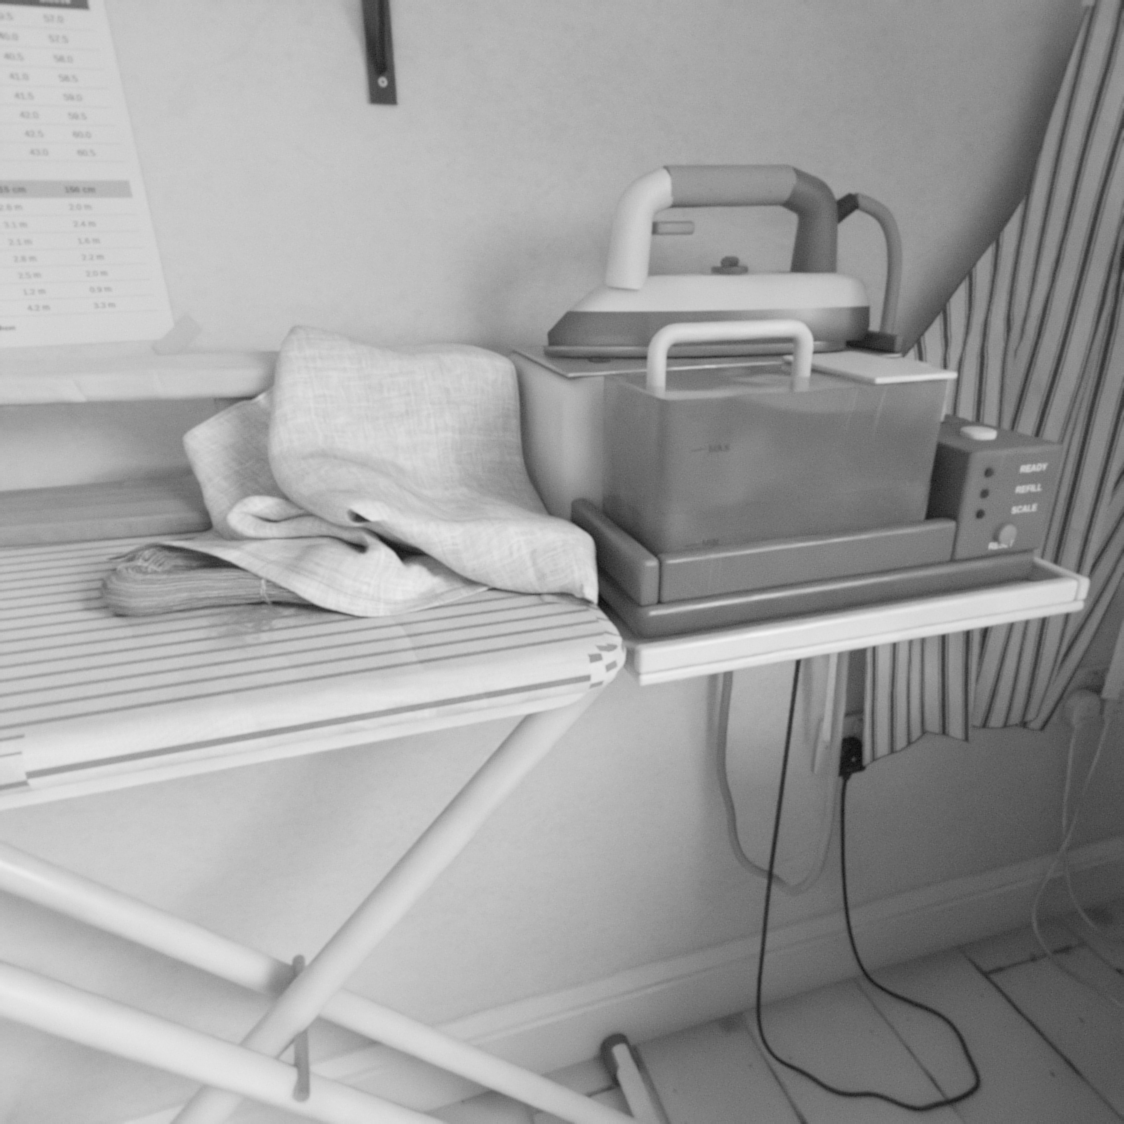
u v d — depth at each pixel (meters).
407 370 0.612
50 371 0.573
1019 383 0.967
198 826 0.883
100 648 0.445
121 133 0.647
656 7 0.735
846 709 1.126
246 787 0.884
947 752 1.223
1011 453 0.529
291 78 0.670
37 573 0.543
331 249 0.723
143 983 0.932
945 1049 1.208
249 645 0.447
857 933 1.282
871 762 1.103
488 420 0.643
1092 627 1.135
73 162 0.645
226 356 0.643
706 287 0.642
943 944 1.364
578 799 1.035
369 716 0.407
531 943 1.099
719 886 1.174
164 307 0.698
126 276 0.682
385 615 0.478
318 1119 0.684
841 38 0.796
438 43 0.693
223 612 0.486
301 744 0.417
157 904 0.902
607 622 0.477
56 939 0.879
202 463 0.606
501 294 0.782
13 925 0.858
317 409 0.581
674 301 0.639
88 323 0.685
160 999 0.947
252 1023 1.000
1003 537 0.547
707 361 0.630
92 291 0.678
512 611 0.485
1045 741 1.285
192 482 0.682
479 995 1.102
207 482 0.601
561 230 0.778
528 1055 1.148
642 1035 1.209
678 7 0.741
